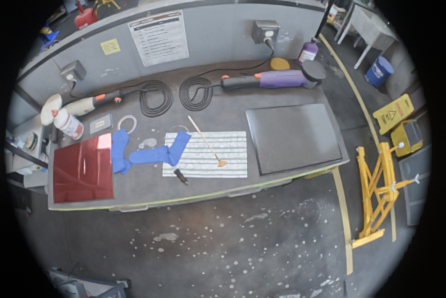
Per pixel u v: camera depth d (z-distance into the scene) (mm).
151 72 886
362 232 1328
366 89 1983
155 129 785
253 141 755
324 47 2196
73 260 1290
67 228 1401
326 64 2074
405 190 1495
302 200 1545
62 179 691
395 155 1628
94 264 1308
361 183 1544
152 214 1503
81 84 787
